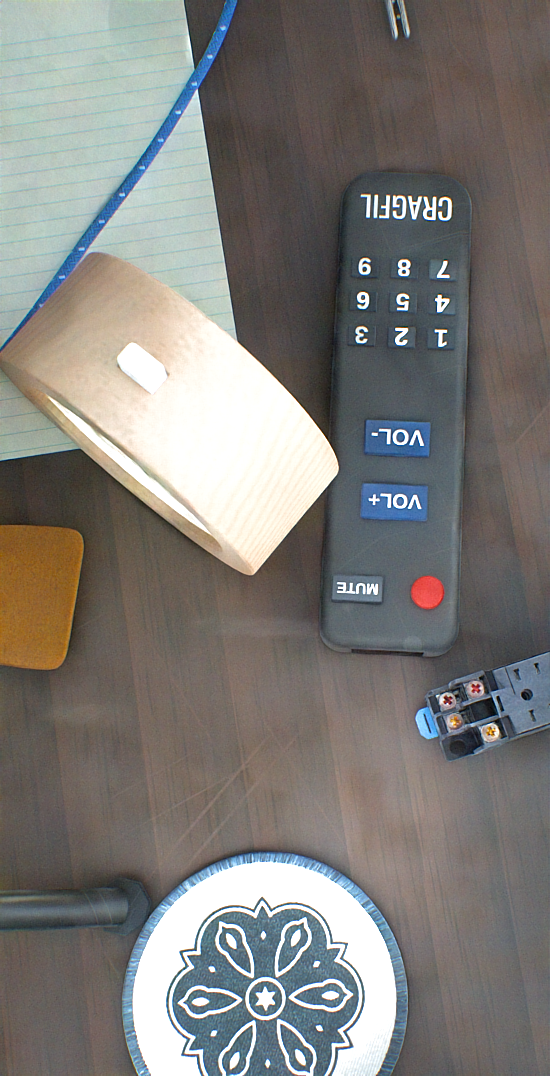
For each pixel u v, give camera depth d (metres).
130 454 0.329
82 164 0.450
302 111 0.454
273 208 0.447
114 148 0.451
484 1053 0.389
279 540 0.372
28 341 0.345
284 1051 0.387
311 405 0.432
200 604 0.419
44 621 0.409
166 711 0.412
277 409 0.339
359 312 0.420
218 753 0.409
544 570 0.419
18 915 0.372
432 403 0.413
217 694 0.413
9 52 0.460
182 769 0.408
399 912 0.398
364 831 0.403
